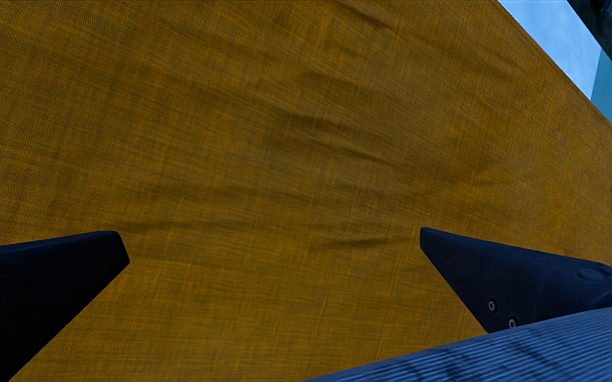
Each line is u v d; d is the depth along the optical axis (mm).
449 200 347
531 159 427
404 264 319
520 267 59
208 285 223
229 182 225
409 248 321
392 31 290
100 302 191
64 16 173
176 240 210
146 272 202
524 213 427
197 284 219
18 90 166
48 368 181
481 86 361
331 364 282
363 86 278
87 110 181
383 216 300
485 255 70
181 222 211
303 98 250
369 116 284
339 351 285
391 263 310
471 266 76
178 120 206
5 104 164
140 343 204
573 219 503
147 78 195
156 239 204
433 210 335
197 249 217
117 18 185
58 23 172
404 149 308
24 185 170
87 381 190
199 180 215
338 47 262
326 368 279
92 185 185
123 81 189
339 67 264
